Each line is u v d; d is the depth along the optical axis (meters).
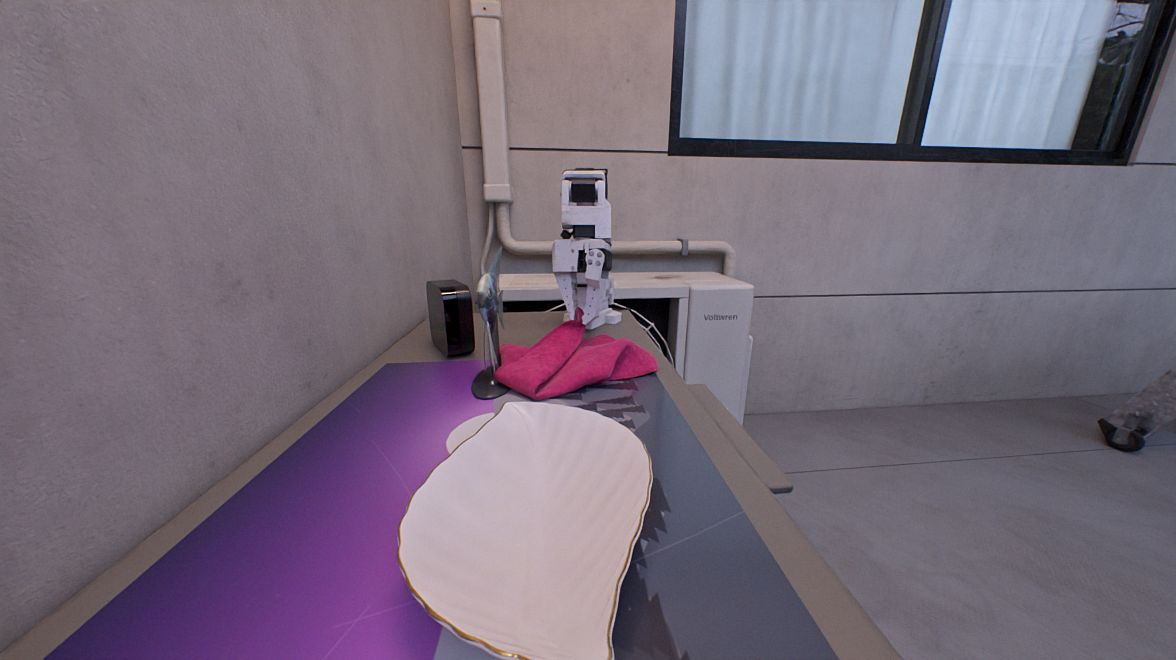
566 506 0.220
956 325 1.387
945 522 0.898
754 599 0.181
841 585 0.191
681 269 1.212
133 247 0.229
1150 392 1.142
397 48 0.628
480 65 0.947
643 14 1.010
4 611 0.172
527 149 1.070
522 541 0.198
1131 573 0.771
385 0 0.587
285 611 0.174
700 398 0.411
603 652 0.124
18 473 0.178
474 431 0.322
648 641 0.162
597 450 0.252
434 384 0.412
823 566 0.200
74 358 0.200
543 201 1.109
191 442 0.262
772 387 1.370
